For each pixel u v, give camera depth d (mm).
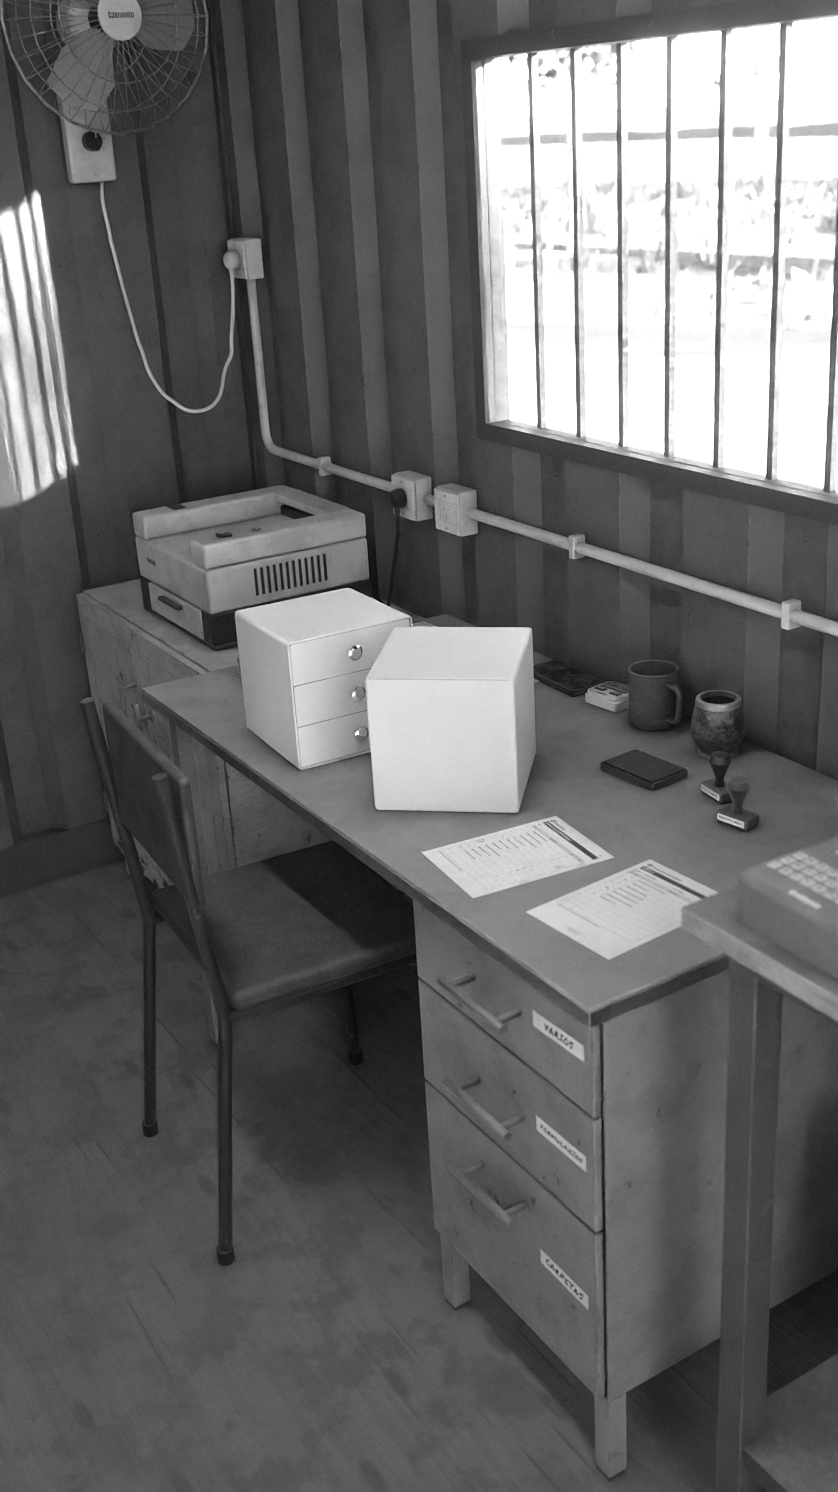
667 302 2250
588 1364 1882
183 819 2091
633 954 1726
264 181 3183
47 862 3602
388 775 2102
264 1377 2139
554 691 2530
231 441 3535
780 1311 2201
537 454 2633
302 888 2506
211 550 2846
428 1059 2066
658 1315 1890
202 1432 2054
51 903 3516
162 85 3241
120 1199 2517
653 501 2399
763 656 2242
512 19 2374
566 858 1957
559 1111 1785
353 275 2961
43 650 3440
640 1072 1733
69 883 3606
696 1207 1866
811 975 1387
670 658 2461
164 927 3378
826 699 2124
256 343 3356
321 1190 2510
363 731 2290
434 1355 2160
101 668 3337
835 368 2000
